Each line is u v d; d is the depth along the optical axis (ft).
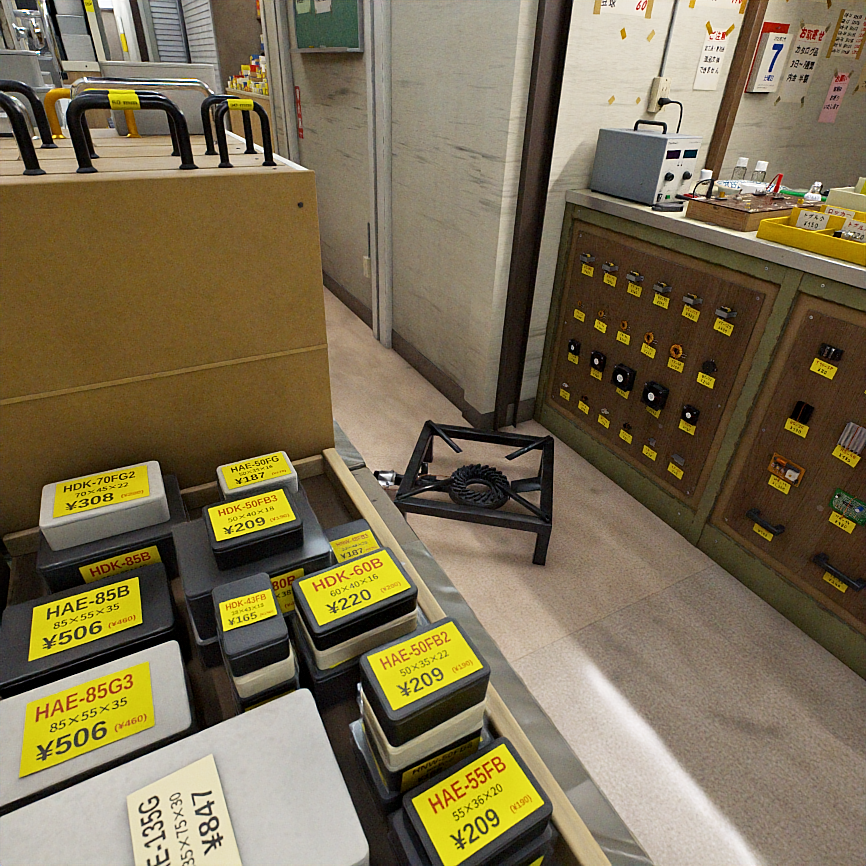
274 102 10.752
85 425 1.278
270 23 9.885
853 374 3.539
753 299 4.001
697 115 5.646
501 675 1.140
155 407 1.333
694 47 5.236
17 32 2.451
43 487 1.201
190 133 1.789
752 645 4.123
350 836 0.685
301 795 0.722
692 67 5.335
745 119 5.974
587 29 4.664
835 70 6.240
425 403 6.960
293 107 9.734
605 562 4.780
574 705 3.688
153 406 1.330
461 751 0.859
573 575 4.645
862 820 3.164
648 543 4.991
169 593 1.086
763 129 6.170
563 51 4.594
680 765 3.387
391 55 6.377
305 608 0.955
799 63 5.929
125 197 1.100
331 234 9.595
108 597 1.068
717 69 5.474
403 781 0.820
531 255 5.523
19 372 1.164
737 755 3.447
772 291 3.884
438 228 6.335
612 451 5.671
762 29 5.489
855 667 3.944
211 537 1.002
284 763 0.754
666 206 4.568
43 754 0.824
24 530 1.293
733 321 4.176
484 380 6.081
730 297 4.153
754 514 4.297
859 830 3.121
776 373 3.992
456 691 0.775
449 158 5.805
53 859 0.656
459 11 5.100
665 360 4.812
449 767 0.798
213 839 0.671
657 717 3.636
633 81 5.111
